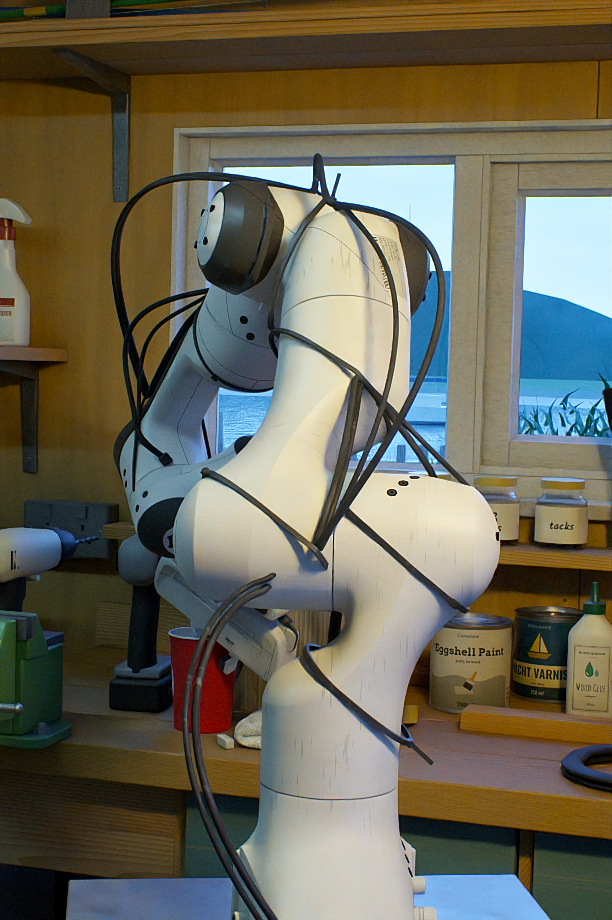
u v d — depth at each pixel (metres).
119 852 1.907
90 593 2.529
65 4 2.496
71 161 2.505
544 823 1.702
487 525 1.237
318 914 1.178
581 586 2.290
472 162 2.354
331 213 1.367
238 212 1.410
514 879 1.496
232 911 1.292
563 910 1.730
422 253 1.472
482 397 2.369
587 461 2.344
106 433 2.508
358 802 1.236
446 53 2.225
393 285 1.267
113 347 2.497
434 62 2.292
